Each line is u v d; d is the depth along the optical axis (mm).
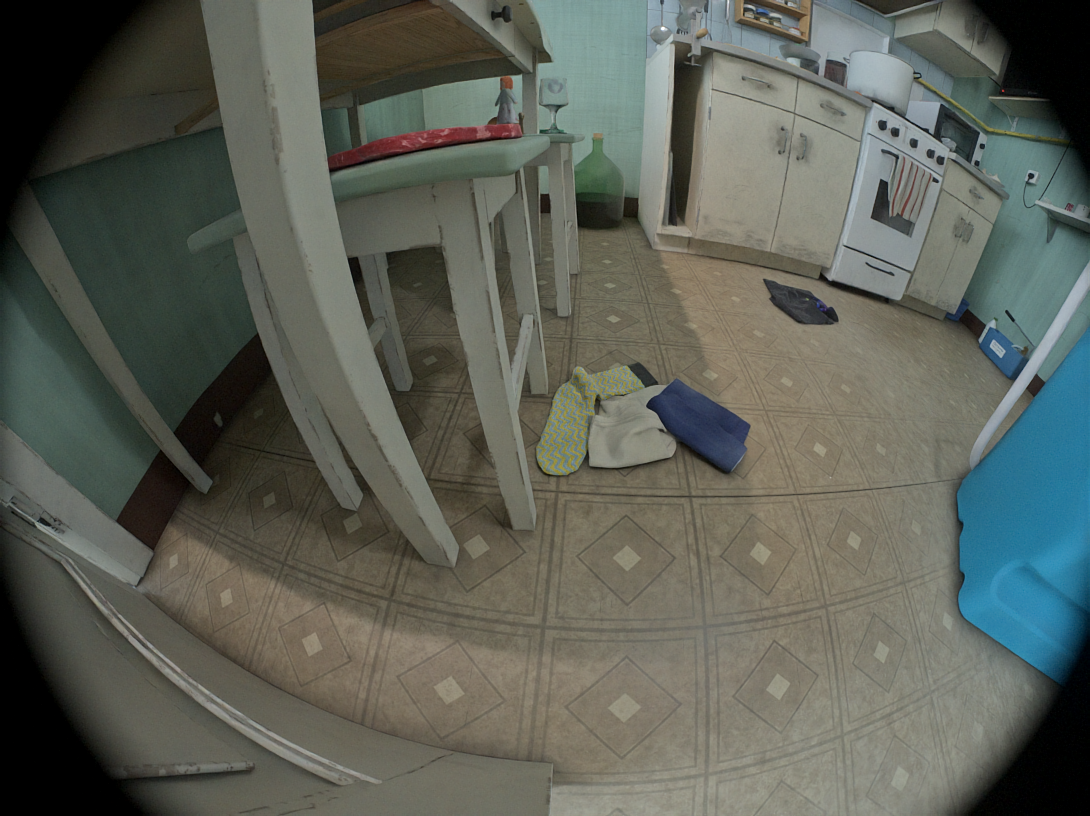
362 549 435
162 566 330
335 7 192
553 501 505
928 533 386
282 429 599
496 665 336
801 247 1101
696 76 854
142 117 169
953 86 549
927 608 289
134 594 230
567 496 511
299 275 152
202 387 519
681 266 1158
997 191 536
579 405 635
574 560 439
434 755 210
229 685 162
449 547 407
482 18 291
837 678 267
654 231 1237
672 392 657
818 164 851
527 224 442
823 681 270
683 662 331
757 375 716
